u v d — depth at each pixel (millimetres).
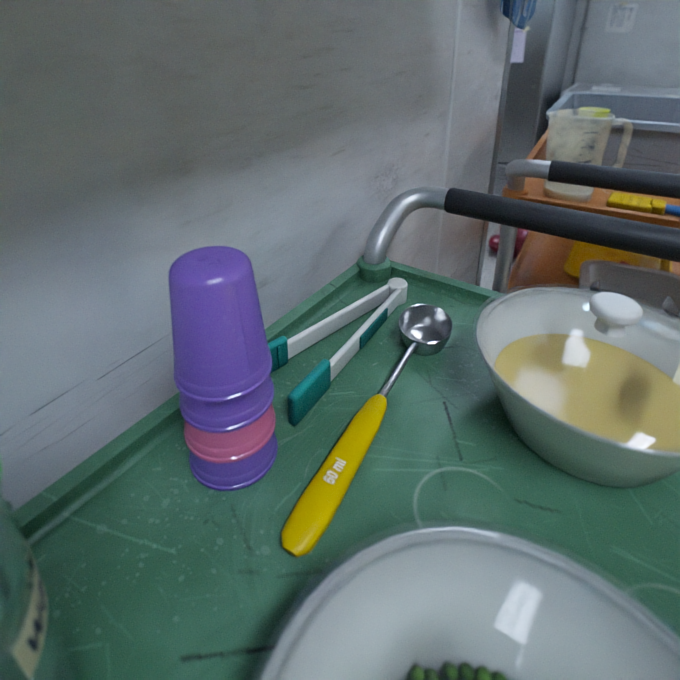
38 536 309
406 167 831
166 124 402
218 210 477
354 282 618
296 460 365
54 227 342
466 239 1253
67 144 336
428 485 342
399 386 440
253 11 455
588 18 3003
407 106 780
